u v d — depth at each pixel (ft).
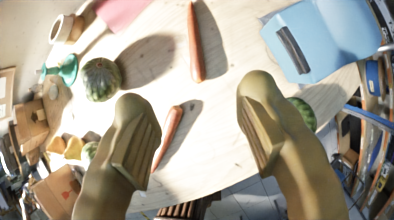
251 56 0.897
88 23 0.998
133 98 0.220
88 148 0.942
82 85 0.759
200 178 1.092
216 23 0.888
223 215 4.502
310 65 0.533
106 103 1.093
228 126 0.995
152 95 1.028
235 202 4.330
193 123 1.023
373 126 1.420
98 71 0.789
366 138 1.553
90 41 1.025
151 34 0.954
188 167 1.087
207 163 1.061
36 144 1.194
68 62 1.031
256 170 1.023
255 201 4.239
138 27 0.956
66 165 1.334
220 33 0.897
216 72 0.947
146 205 1.236
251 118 0.187
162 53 0.969
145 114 0.231
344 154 3.137
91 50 1.037
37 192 0.584
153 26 0.942
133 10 0.934
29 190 0.647
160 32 0.945
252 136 0.200
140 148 0.199
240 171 1.040
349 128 2.952
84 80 0.753
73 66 1.060
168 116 0.948
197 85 0.977
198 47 0.858
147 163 0.215
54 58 1.131
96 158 0.171
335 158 3.157
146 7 0.920
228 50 0.911
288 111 0.172
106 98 0.875
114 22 0.962
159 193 1.176
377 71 0.723
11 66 0.412
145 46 0.975
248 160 1.018
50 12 0.622
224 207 4.420
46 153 1.501
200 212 2.410
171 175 1.120
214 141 1.025
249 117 0.196
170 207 2.454
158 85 1.010
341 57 0.409
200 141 1.038
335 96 0.826
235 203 4.338
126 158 0.165
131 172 0.167
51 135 1.349
